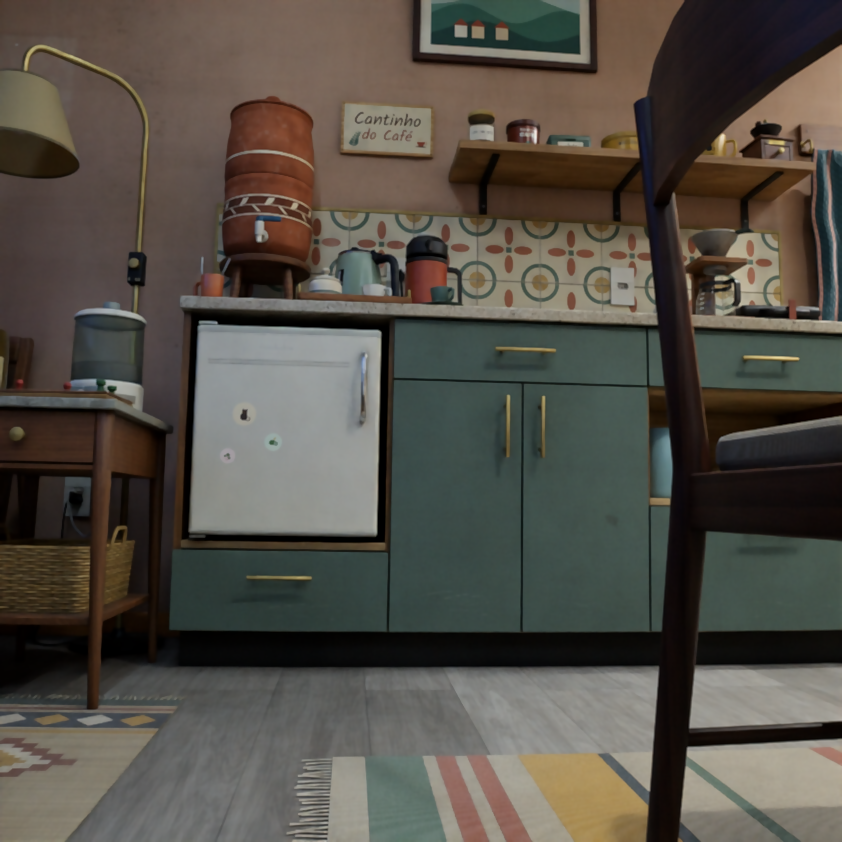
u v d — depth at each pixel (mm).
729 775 1144
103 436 1495
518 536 1902
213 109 2420
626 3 2577
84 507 2260
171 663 1890
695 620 688
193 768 1154
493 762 1197
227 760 1194
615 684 1750
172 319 2345
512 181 2443
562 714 1494
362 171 2440
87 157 2371
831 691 1687
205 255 2372
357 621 1850
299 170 2165
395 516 1882
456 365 1931
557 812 1002
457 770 1159
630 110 2539
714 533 1945
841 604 1955
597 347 1967
